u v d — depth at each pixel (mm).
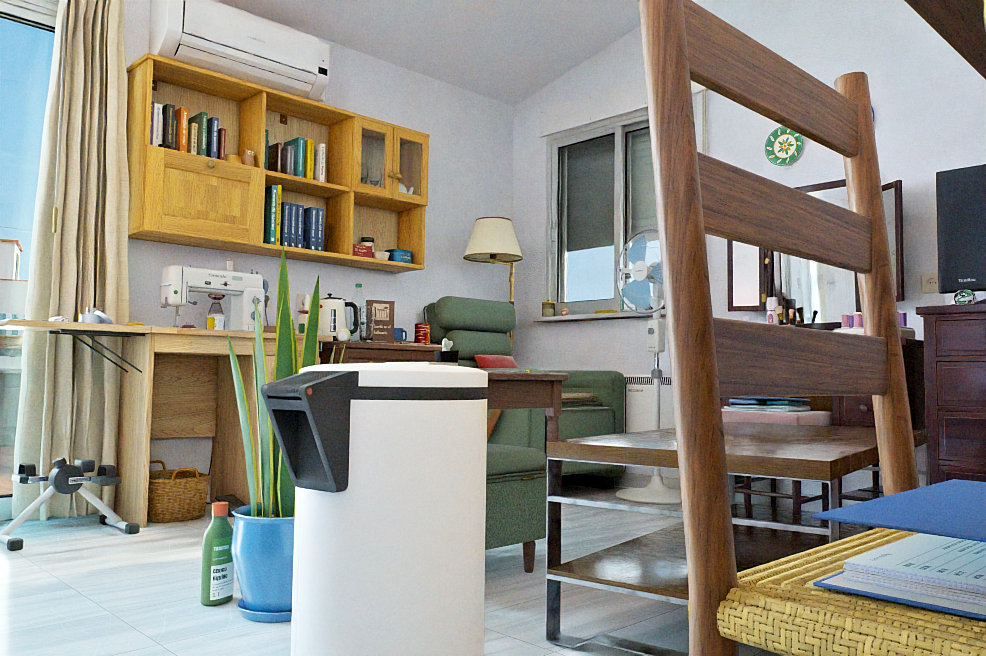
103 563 2399
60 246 3085
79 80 3108
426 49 4326
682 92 545
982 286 2900
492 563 2468
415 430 1135
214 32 3467
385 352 3746
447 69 4551
